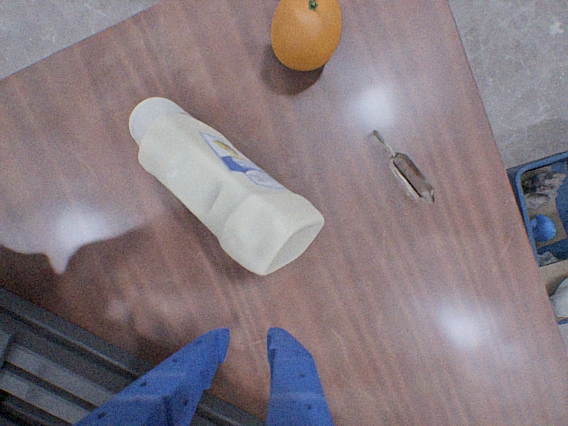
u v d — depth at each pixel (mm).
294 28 151
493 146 201
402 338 219
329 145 204
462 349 218
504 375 220
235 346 223
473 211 206
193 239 214
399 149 203
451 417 225
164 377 64
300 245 153
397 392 224
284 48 163
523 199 762
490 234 208
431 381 222
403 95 199
